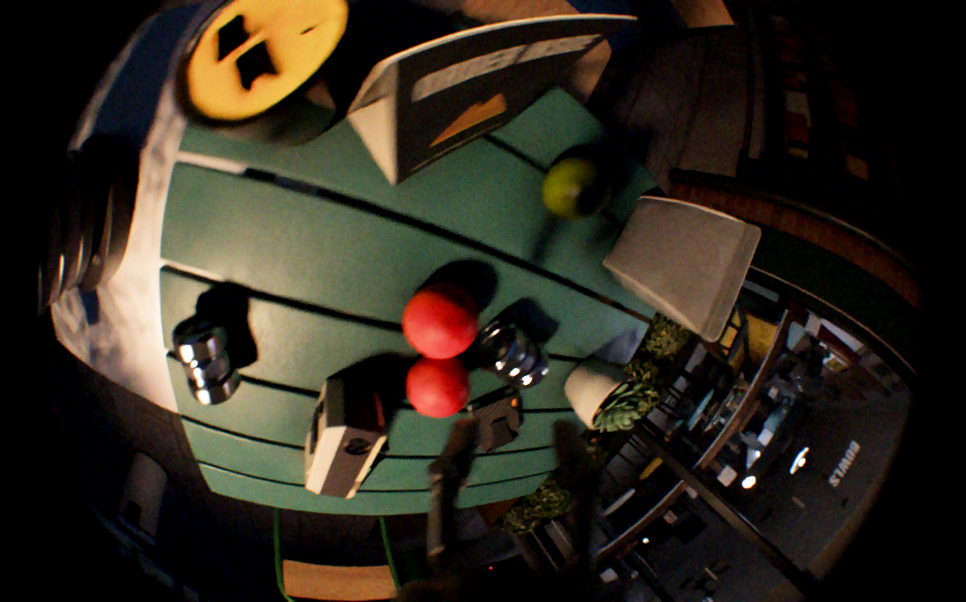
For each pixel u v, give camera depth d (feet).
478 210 0.678
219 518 3.016
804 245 1.980
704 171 3.684
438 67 0.175
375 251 0.615
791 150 2.329
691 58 3.257
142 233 0.426
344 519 4.463
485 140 0.607
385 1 0.339
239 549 3.631
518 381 0.792
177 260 0.380
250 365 0.568
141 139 0.269
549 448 1.349
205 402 0.394
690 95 3.663
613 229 0.894
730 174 3.189
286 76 0.201
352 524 4.647
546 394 1.105
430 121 0.306
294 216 0.501
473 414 0.900
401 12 0.372
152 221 0.444
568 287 0.911
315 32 0.185
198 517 2.698
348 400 0.626
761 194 2.511
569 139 0.689
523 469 1.340
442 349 0.606
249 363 0.565
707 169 3.626
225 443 0.591
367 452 0.597
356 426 0.562
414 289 0.694
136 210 0.375
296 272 0.550
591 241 0.872
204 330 0.459
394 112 0.220
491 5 0.987
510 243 0.753
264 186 0.442
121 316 0.426
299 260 0.544
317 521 4.188
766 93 2.295
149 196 0.400
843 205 1.133
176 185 0.314
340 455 0.567
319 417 0.575
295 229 0.513
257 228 0.469
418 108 0.244
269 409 0.635
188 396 0.485
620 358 1.257
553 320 0.940
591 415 0.940
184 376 0.466
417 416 0.870
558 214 0.668
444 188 0.621
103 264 0.254
